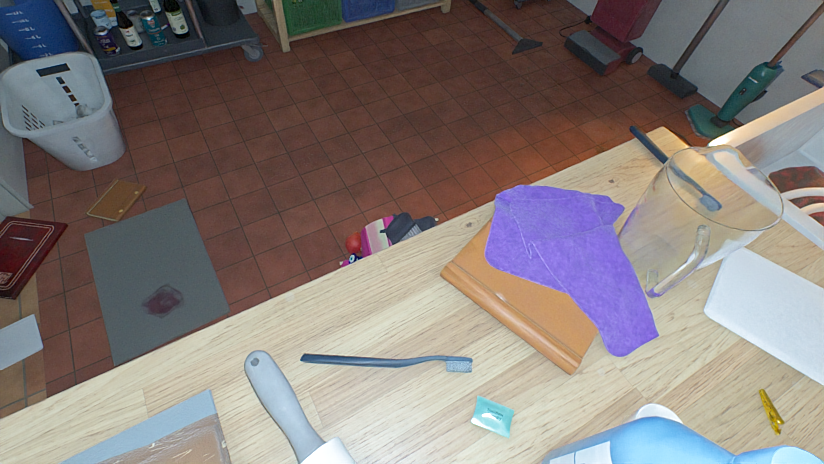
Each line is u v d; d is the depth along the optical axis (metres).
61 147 1.603
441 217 1.730
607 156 0.678
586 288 0.510
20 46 1.784
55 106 1.836
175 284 1.475
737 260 0.567
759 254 0.584
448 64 2.348
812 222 0.624
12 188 1.535
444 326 0.494
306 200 1.735
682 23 2.284
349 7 2.325
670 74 2.269
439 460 0.414
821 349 0.501
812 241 0.616
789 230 0.613
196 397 0.427
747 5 2.013
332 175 1.823
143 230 1.593
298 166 1.840
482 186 1.842
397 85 2.211
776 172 0.982
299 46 2.353
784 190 0.962
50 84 1.784
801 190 0.902
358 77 2.228
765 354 0.501
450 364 0.459
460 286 0.503
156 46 1.984
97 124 1.606
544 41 2.545
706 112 2.190
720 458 0.236
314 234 1.641
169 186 1.731
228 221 1.650
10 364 1.298
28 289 1.441
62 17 1.834
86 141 1.635
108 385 0.434
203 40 1.999
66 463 0.389
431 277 0.530
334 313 0.494
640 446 0.270
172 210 1.654
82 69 1.801
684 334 0.508
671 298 0.535
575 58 2.461
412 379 0.457
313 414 0.430
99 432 0.410
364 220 1.696
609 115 2.179
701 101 2.296
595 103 2.230
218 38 2.078
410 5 2.508
